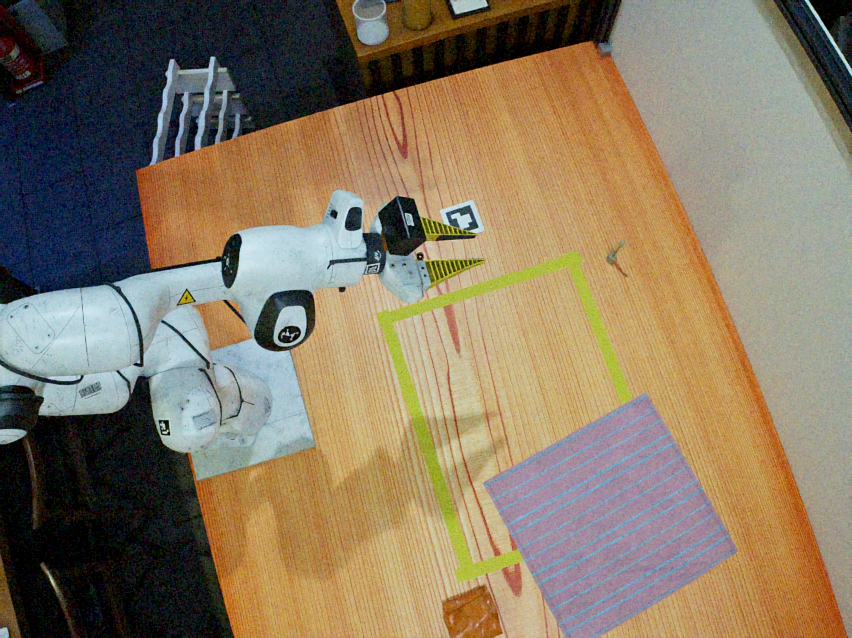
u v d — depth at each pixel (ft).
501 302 4.806
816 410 3.933
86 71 8.917
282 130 5.234
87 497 6.029
